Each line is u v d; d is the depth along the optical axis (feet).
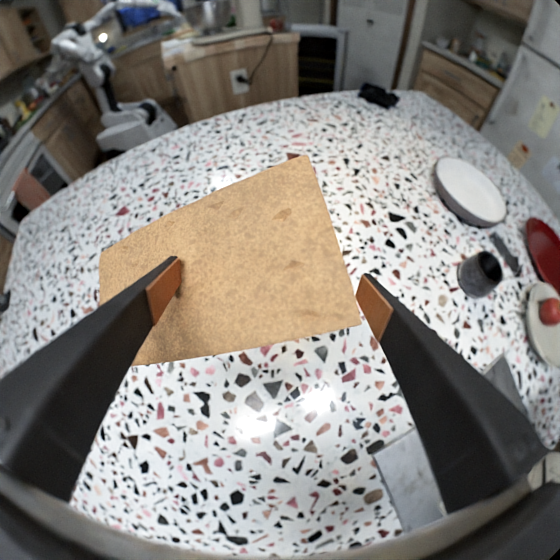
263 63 2.464
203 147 1.913
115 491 0.798
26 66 2.800
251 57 2.332
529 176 2.172
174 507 0.785
